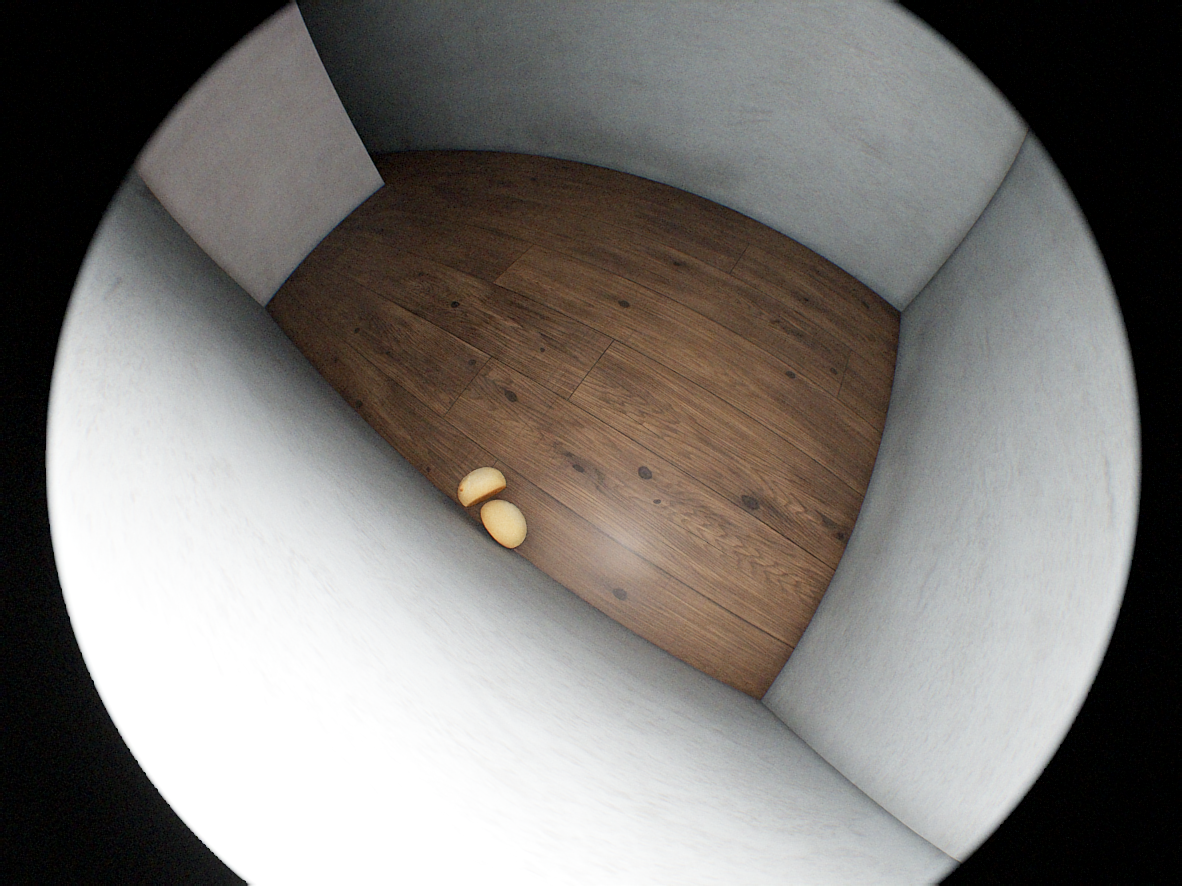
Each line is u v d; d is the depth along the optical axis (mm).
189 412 112
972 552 244
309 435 309
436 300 840
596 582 621
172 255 189
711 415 695
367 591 161
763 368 718
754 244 833
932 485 396
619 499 661
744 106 524
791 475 648
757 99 481
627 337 758
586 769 125
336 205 1009
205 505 87
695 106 600
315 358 837
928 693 194
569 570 631
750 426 683
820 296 771
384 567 204
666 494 657
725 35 326
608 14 363
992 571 193
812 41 218
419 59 611
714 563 615
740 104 524
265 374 331
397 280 887
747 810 123
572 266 834
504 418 723
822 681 407
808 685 432
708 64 442
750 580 600
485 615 255
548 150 1012
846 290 777
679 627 587
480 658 183
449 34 481
